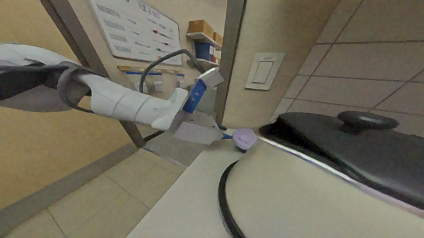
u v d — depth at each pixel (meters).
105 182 0.864
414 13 0.149
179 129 0.161
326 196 0.054
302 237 0.070
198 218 0.154
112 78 0.843
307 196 0.061
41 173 0.616
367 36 0.175
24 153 0.544
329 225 0.057
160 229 0.141
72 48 0.602
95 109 0.133
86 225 0.625
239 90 0.326
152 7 0.889
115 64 0.827
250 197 0.104
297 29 0.207
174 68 1.351
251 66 0.271
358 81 0.208
